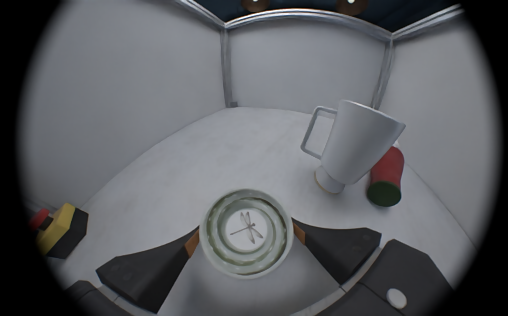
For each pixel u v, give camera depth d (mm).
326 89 377
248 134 260
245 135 255
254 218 83
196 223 74
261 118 378
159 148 199
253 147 208
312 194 110
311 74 363
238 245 57
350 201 87
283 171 150
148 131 185
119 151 96
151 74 138
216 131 280
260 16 213
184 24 129
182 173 136
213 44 307
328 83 354
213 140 234
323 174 120
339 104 73
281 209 81
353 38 154
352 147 62
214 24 226
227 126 311
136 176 103
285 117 397
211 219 72
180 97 279
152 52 104
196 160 168
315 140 234
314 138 244
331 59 275
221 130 285
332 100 395
